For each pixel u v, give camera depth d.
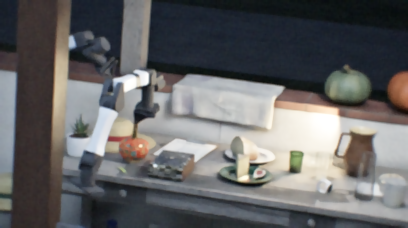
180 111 5.785
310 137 5.698
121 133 5.570
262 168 5.437
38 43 3.949
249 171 5.342
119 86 4.965
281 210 5.057
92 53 5.288
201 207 5.140
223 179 5.238
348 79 5.613
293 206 5.008
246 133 5.769
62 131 4.129
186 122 5.827
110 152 5.476
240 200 5.057
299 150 5.727
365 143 5.352
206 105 5.750
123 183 5.165
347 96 5.615
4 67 5.969
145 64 5.937
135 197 5.201
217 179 5.231
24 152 4.061
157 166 5.158
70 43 5.325
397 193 5.032
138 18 5.799
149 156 5.477
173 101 5.782
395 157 5.624
